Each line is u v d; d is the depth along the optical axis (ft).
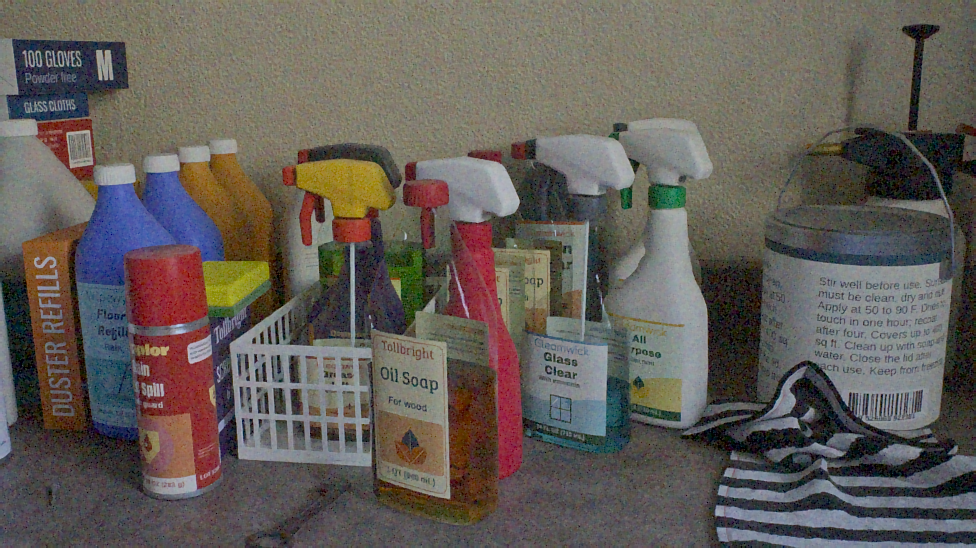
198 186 3.378
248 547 2.235
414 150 3.954
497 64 3.803
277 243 4.178
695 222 3.775
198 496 2.506
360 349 2.593
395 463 2.351
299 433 2.887
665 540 2.228
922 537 2.190
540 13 3.724
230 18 3.996
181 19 4.043
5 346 2.969
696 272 3.380
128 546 2.251
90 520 2.385
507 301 2.992
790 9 3.530
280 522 2.354
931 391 2.766
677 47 3.644
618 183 2.548
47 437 2.930
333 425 2.786
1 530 2.342
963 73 3.455
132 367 2.453
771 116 3.627
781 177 3.669
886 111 3.538
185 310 2.403
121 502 2.480
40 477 2.643
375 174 2.653
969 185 3.534
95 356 2.842
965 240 3.249
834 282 2.688
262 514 2.398
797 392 2.706
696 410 2.868
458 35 3.810
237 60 4.030
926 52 3.466
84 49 3.762
